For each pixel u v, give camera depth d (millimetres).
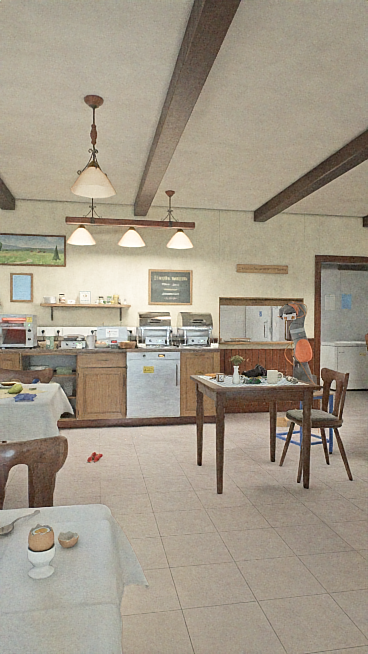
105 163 4322
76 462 3899
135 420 5317
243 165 4355
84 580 776
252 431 5061
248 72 2745
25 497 3111
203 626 1795
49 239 5629
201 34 2166
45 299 5476
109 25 2319
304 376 4208
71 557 852
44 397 2684
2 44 2482
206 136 3686
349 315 8958
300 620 1835
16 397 2572
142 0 2138
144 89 2951
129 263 5827
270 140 3759
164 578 2132
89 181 2959
